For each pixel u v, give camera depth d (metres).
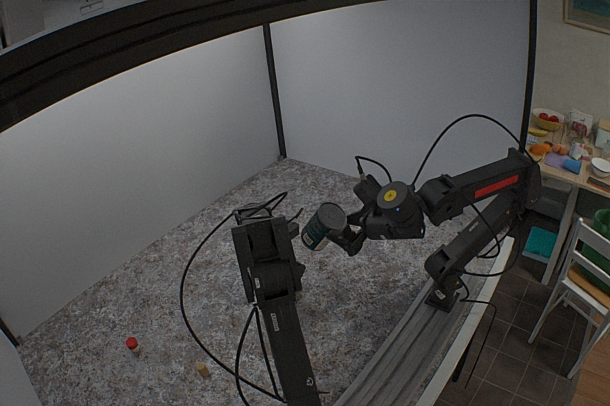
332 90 1.355
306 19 1.260
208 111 1.309
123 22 0.097
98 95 0.964
